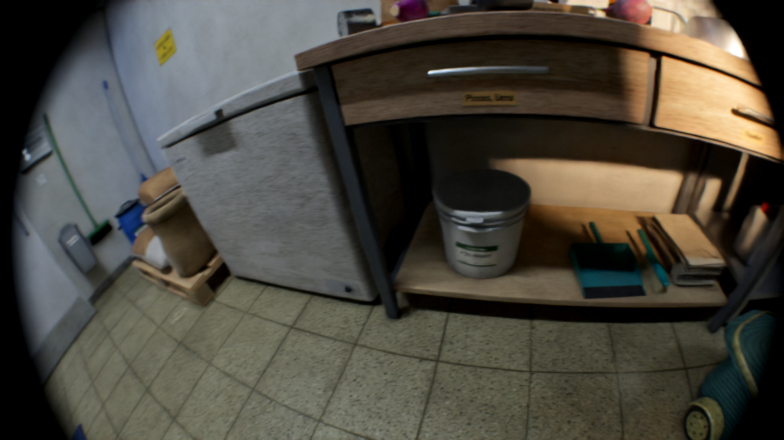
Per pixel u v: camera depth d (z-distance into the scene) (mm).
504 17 312
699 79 238
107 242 1544
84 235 1308
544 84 384
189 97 1337
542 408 604
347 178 640
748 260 468
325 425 673
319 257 927
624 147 859
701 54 195
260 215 888
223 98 1285
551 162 1030
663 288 610
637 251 778
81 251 1185
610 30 259
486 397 675
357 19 501
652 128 354
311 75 558
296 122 613
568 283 755
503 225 701
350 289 983
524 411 613
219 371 853
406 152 1223
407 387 749
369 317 996
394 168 1115
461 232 752
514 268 857
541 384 663
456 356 806
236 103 614
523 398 644
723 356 450
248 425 673
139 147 1771
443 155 1178
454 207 725
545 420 574
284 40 996
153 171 1973
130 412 654
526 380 686
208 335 1012
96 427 540
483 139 1073
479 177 847
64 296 980
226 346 955
